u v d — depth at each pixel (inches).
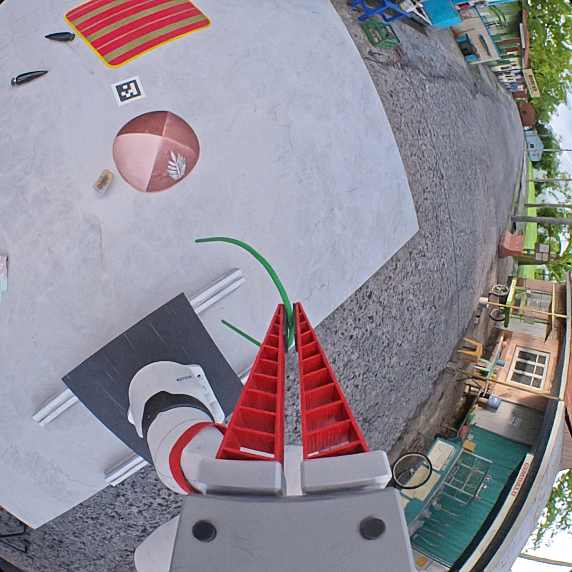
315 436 3.35
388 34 74.09
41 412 11.83
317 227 26.21
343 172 27.50
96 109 12.76
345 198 28.11
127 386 15.91
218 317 21.24
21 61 6.86
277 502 2.07
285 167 23.07
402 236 36.08
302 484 2.56
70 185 13.04
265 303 23.75
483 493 117.85
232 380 21.06
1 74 6.03
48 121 10.67
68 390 13.33
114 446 16.39
